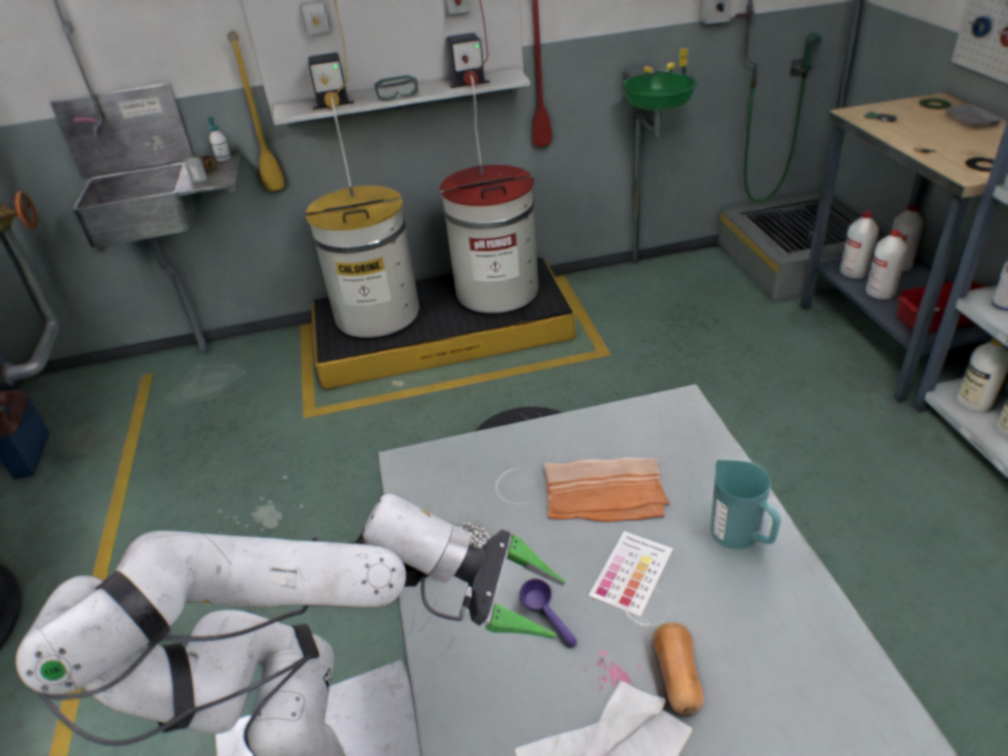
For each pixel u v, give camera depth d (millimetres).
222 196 3158
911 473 2555
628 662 1141
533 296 3298
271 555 923
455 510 1411
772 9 3219
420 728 1085
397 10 2882
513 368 3190
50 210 3029
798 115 3455
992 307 2424
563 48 3119
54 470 2907
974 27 2671
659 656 1110
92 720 2074
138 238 2839
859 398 2874
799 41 3332
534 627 1019
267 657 1056
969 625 2094
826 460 2634
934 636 2077
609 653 1156
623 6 3073
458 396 3072
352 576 909
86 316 3330
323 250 2971
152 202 2772
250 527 2598
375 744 1247
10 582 2451
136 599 819
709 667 1124
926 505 2442
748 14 3135
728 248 3753
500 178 3103
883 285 2956
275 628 1046
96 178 2959
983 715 1894
